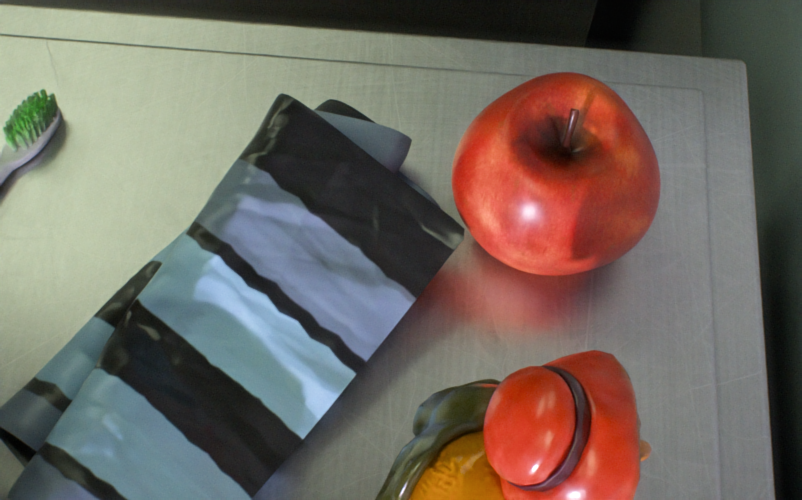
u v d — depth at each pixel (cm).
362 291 37.3
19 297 39.4
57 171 41.8
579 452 18.1
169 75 43.7
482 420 21.9
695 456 37.0
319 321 36.9
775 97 52.6
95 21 45.4
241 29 45.3
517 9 86.7
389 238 37.8
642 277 40.0
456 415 22.3
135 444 33.6
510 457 18.5
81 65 43.9
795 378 46.7
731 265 40.6
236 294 36.8
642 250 40.4
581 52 44.9
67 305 39.3
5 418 35.6
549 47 45.0
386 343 38.8
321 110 41.5
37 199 41.2
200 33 45.1
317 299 37.0
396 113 43.0
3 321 39.0
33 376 38.1
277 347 36.7
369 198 38.2
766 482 37.1
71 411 34.3
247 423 35.8
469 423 21.8
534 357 38.6
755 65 56.3
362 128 40.0
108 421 33.8
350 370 36.8
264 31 45.2
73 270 39.9
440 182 41.7
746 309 39.9
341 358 36.8
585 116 36.3
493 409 19.1
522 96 36.4
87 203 41.2
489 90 43.5
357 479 36.6
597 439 18.1
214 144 42.3
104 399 34.2
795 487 45.6
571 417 18.1
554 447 18.0
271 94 43.4
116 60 44.0
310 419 36.4
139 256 40.2
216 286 36.8
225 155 42.1
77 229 40.7
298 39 45.0
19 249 40.3
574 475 18.2
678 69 44.5
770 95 53.4
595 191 34.9
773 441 48.7
